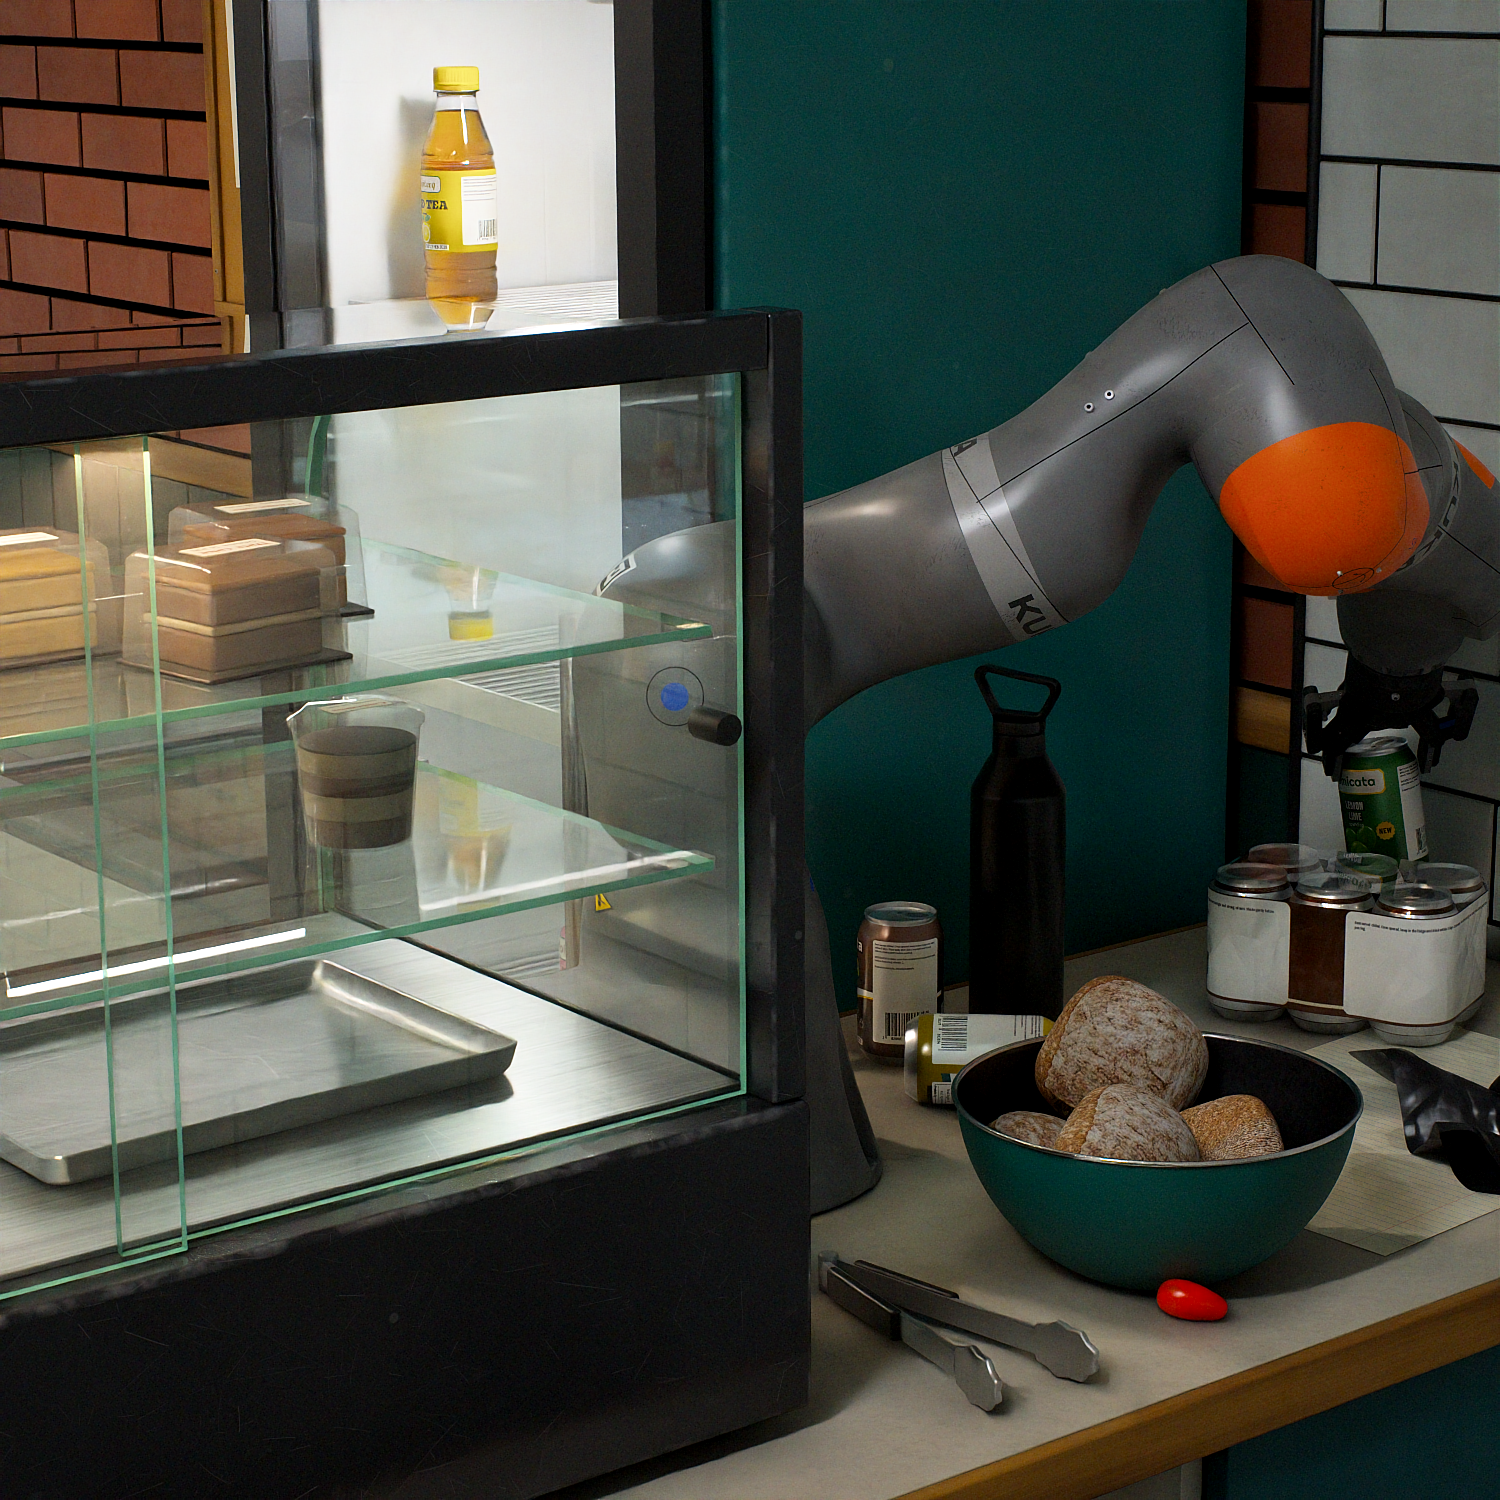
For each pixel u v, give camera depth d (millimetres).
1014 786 2567
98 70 4557
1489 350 2748
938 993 2572
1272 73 2890
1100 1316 2111
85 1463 1657
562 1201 1809
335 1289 1729
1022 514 2168
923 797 2793
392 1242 1746
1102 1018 2229
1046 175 2752
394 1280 1751
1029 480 2171
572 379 1725
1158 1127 2120
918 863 2802
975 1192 2320
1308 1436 2078
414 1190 1774
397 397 1663
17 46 4740
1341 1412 2094
